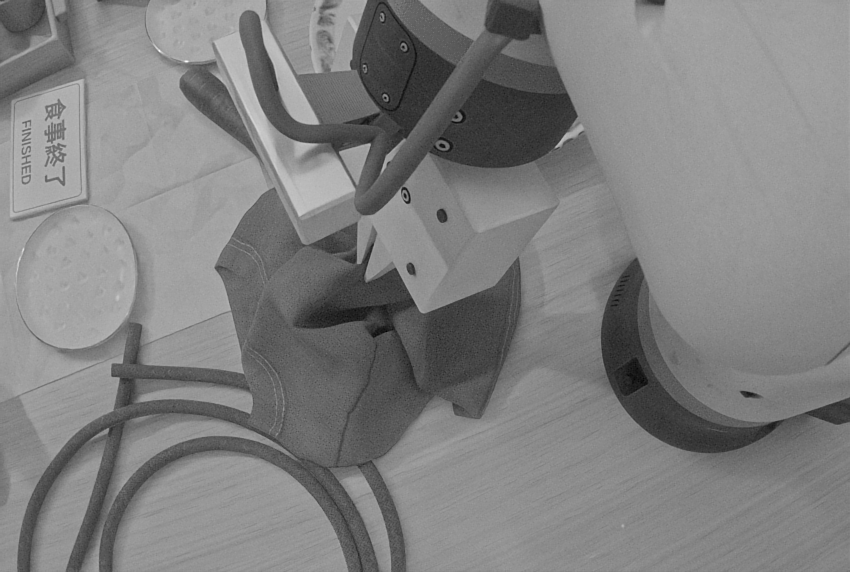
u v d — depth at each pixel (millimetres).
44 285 554
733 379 377
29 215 573
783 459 519
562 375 539
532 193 348
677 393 457
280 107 270
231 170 582
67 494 516
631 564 502
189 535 509
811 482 514
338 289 486
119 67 611
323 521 513
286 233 537
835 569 496
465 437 528
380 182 227
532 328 548
